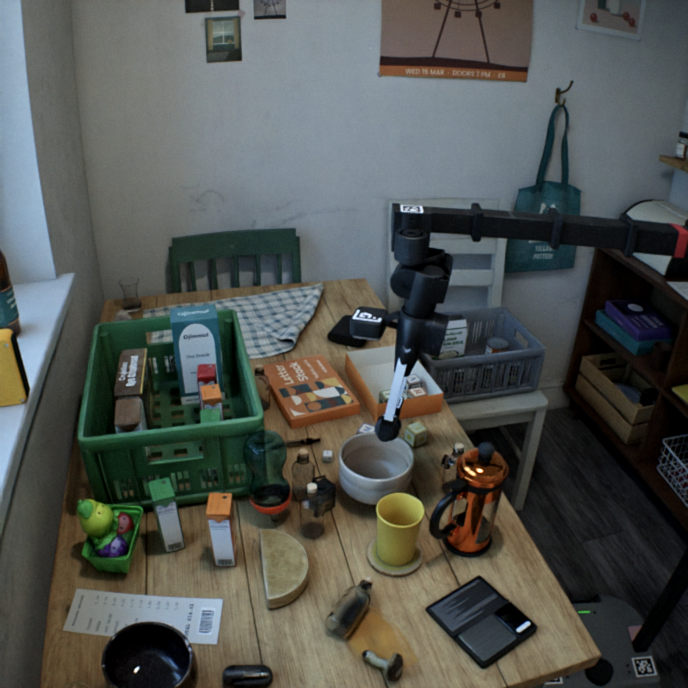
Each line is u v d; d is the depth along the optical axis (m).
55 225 1.270
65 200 1.381
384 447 1.073
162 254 1.844
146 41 1.519
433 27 1.665
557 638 0.789
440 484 1.081
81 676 0.716
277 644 0.789
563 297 2.279
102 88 1.554
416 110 1.794
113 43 1.499
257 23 1.564
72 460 1.104
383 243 1.998
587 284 2.236
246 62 1.614
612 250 2.052
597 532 1.920
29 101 1.057
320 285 1.784
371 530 0.983
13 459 0.754
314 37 1.619
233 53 1.590
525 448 1.906
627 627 1.406
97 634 0.779
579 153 1.985
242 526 0.984
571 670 0.757
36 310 1.121
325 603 0.854
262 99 1.679
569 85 1.777
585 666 0.764
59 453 1.139
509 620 0.810
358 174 1.860
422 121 1.816
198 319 1.169
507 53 1.747
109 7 1.445
